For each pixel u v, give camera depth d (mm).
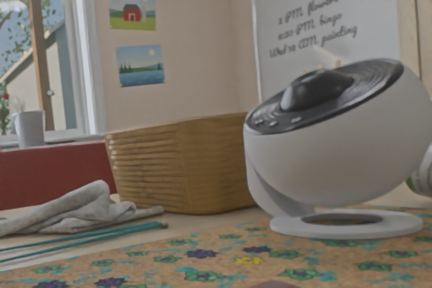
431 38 1520
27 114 2217
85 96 2824
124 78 2805
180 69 2940
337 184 316
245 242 339
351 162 303
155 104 2883
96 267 315
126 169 605
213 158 479
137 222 496
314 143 310
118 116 2798
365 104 295
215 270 277
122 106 2806
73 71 2837
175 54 2926
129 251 352
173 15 2916
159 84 2890
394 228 310
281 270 263
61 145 956
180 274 277
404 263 251
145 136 544
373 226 321
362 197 324
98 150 981
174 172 509
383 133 293
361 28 2206
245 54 2978
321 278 242
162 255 328
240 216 464
